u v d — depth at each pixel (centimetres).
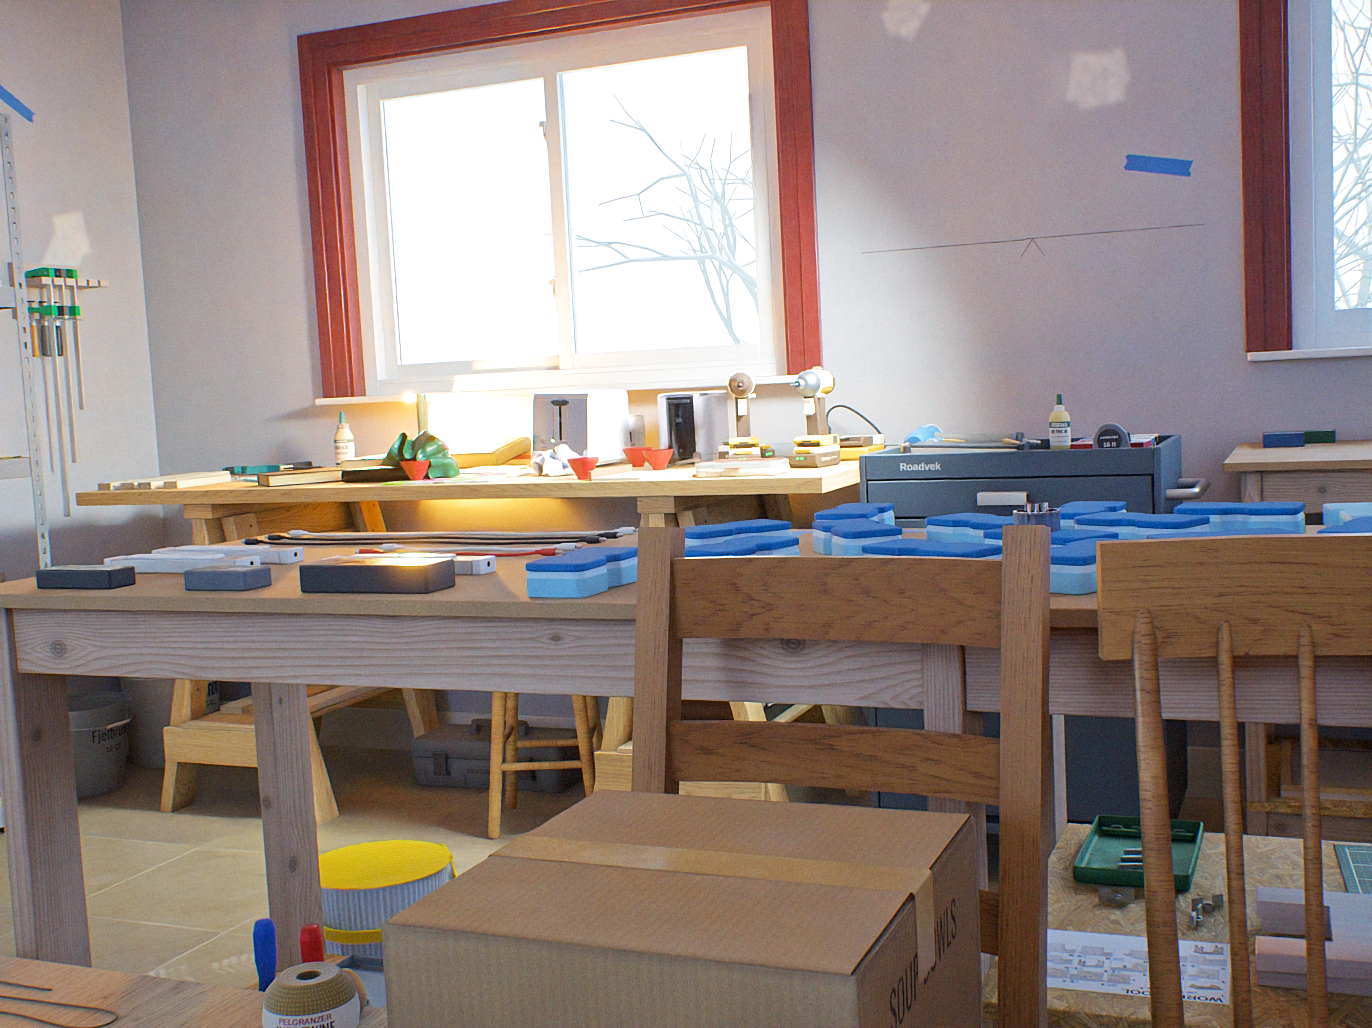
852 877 103.3
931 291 378.6
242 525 382.5
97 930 311.6
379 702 444.8
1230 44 345.8
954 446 317.5
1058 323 367.3
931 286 378.5
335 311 447.2
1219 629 121.1
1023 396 372.5
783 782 136.8
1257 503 179.6
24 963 177.8
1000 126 367.8
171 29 460.9
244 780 427.8
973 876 116.3
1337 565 118.6
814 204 386.1
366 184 447.4
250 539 228.4
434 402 438.5
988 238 371.7
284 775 237.2
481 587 167.0
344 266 445.6
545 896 102.8
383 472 368.5
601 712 427.8
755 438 350.5
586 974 94.0
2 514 423.8
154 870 349.6
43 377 437.8
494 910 100.5
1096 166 360.1
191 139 462.3
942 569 130.6
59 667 186.2
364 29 432.3
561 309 426.4
